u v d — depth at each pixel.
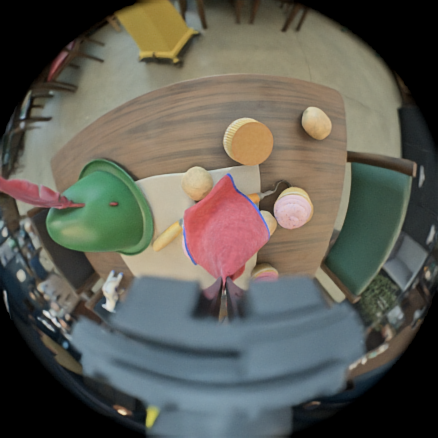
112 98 0.628
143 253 0.289
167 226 0.251
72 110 0.593
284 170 0.194
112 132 0.171
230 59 0.526
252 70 0.561
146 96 0.147
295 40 0.337
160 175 0.207
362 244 0.219
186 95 0.149
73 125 0.677
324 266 0.345
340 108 0.130
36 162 0.775
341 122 0.142
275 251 0.267
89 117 0.674
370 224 0.195
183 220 0.217
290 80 0.125
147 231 0.251
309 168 0.188
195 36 0.375
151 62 0.514
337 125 0.146
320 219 0.228
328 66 0.406
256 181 0.204
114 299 0.312
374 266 0.174
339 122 0.143
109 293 0.287
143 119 0.165
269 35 0.359
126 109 0.154
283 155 0.184
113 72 0.500
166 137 0.180
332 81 0.478
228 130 0.141
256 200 0.197
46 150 0.733
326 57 0.355
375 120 0.512
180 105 0.157
